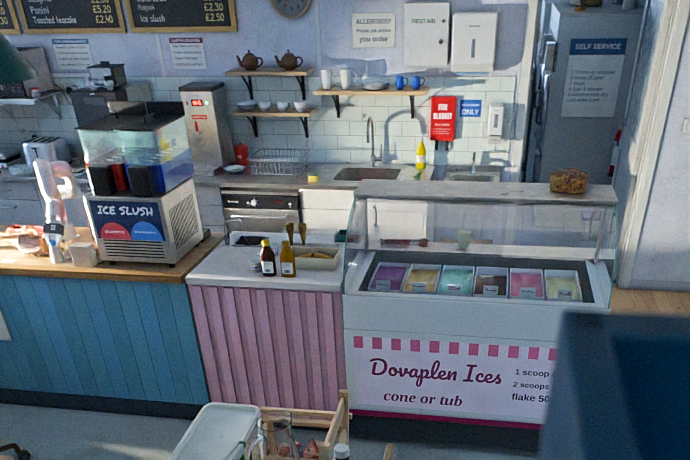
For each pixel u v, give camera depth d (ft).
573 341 1.012
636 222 16.169
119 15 15.460
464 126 15.599
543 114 19.600
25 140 17.729
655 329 1.038
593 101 18.892
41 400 13.106
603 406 0.865
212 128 15.729
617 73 18.386
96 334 11.934
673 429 1.114
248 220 15.866
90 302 11.538
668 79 14.307
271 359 11.365
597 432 0.818
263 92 15.947
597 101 18.874
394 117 15.756
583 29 17.938
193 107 15.521
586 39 18.048
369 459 11.573
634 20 17.620
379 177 16.248
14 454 11.939
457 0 14.175
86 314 11.704
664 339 1.024
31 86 15.906
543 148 19.867
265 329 11.029
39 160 11.028
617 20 17.686
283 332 11.001
